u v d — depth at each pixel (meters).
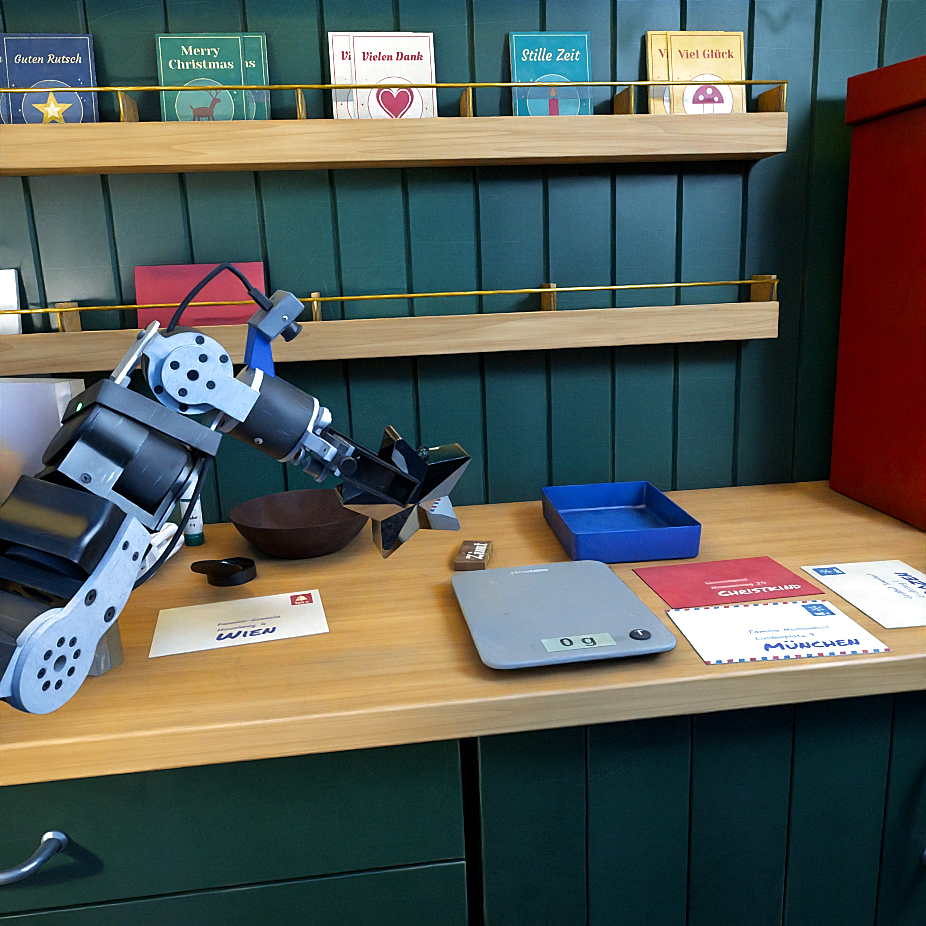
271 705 0.651
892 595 0.815
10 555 0.489
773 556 0.939
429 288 1.122
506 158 1.032
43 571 0.490
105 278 1.066
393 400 1.149
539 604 0.783
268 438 0.604
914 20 1.126
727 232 1.157
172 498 0.540
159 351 0.552
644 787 0.728
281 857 0.697
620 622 0.737
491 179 1.100
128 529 0.503
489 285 1.131
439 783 0.701
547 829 0.725
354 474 0.633
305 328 1.041
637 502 1.136
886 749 0.753
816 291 1.193
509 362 1.158
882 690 0.697
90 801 0.664
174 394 0.558
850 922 0.791
